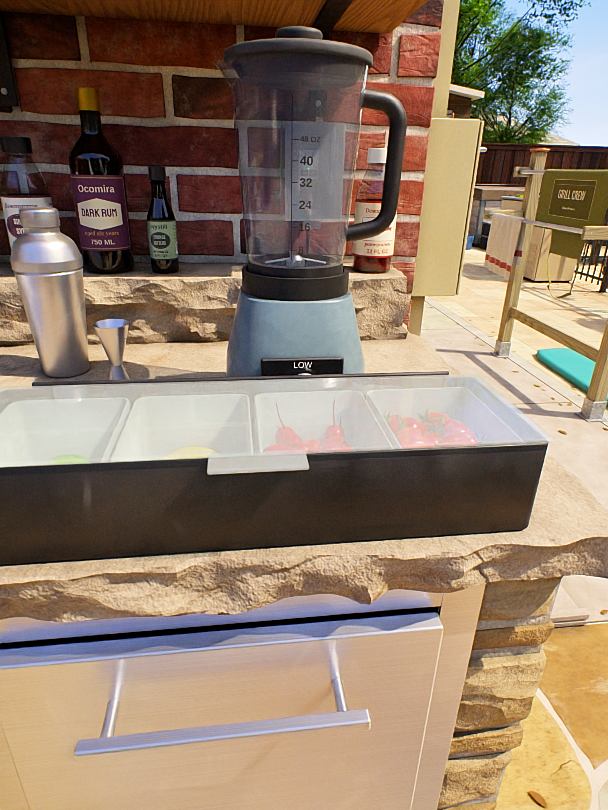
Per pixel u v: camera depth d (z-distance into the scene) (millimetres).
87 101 771
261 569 404
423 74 900
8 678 420
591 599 1638
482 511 421
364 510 406
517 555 434
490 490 413
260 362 579
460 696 537
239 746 491
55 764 469
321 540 413
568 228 2581
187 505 383
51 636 436
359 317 901
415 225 1006
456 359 3720
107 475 365
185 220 953
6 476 355
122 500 375
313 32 504
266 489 386
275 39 463
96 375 740
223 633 449
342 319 583
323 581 416
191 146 902
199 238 966
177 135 891
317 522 405
